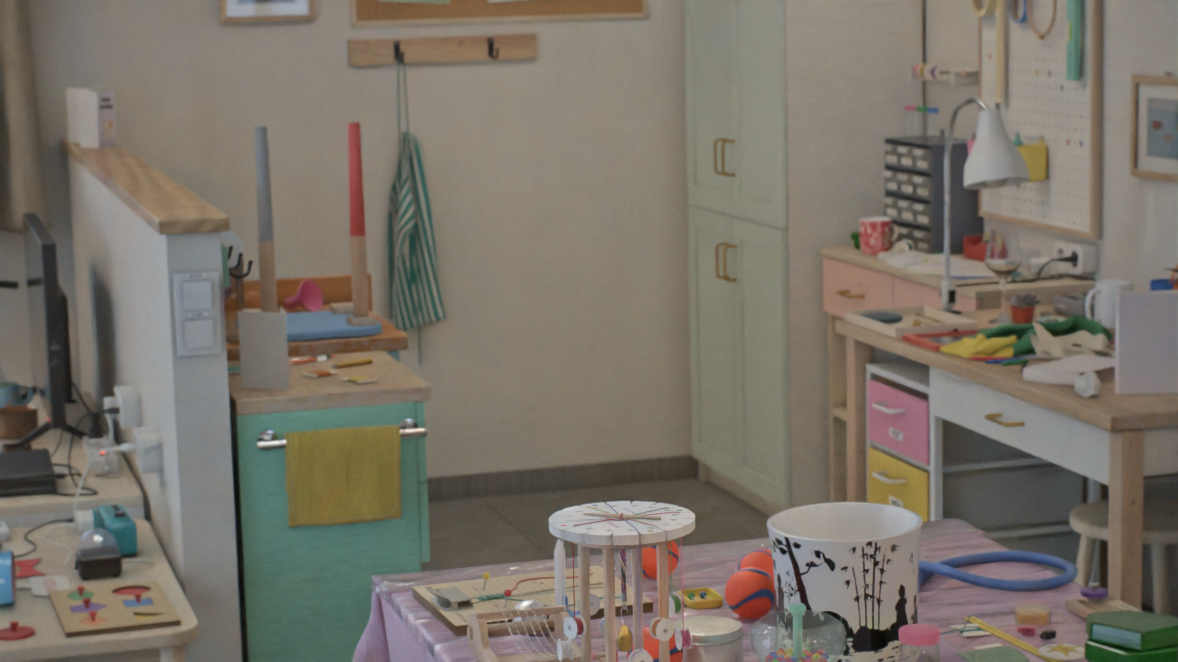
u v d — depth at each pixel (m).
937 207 6.034
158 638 3.955
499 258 6.925
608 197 6.997
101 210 5.547
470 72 6.821
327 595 4.446
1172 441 4.152
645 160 7.015
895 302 5.846
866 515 2.780
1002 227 5.982
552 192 6.944
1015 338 4.716
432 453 6.949
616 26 6.930
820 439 6.405
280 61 6.655
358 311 4.952
